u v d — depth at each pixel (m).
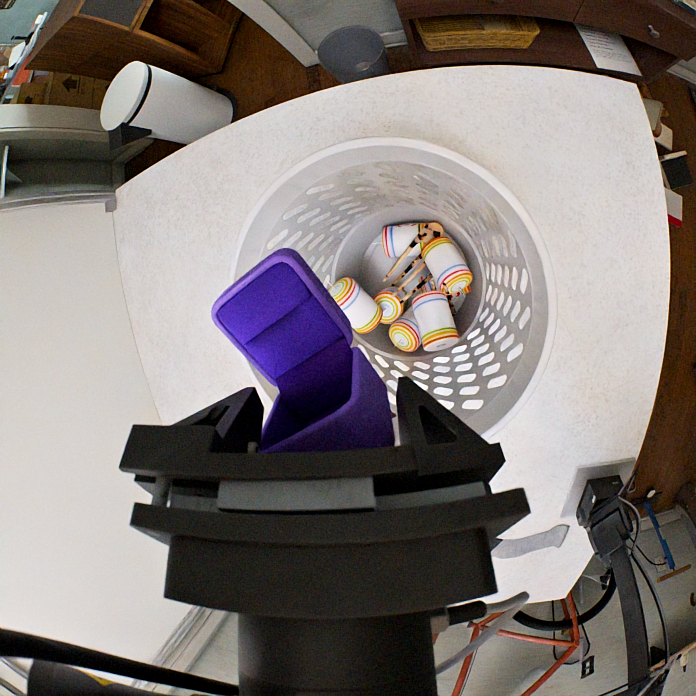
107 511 0.620
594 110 0.322
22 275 0.445
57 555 0.419
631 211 0.360
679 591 0.545
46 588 0.337
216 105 1.079
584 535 0.564
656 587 0.690
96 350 0.669
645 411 0.443
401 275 0.496
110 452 0.676
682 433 0.977
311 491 0.073
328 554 0.062
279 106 0.487
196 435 0.083
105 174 1.385
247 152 0.535
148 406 0.832
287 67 1.070
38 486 0.438
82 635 0.354
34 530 0.383
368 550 0.062
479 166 0.192
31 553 0.346
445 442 0.115
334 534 0.063
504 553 0.639
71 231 0.570
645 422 0.448
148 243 0.677
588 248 0.412
